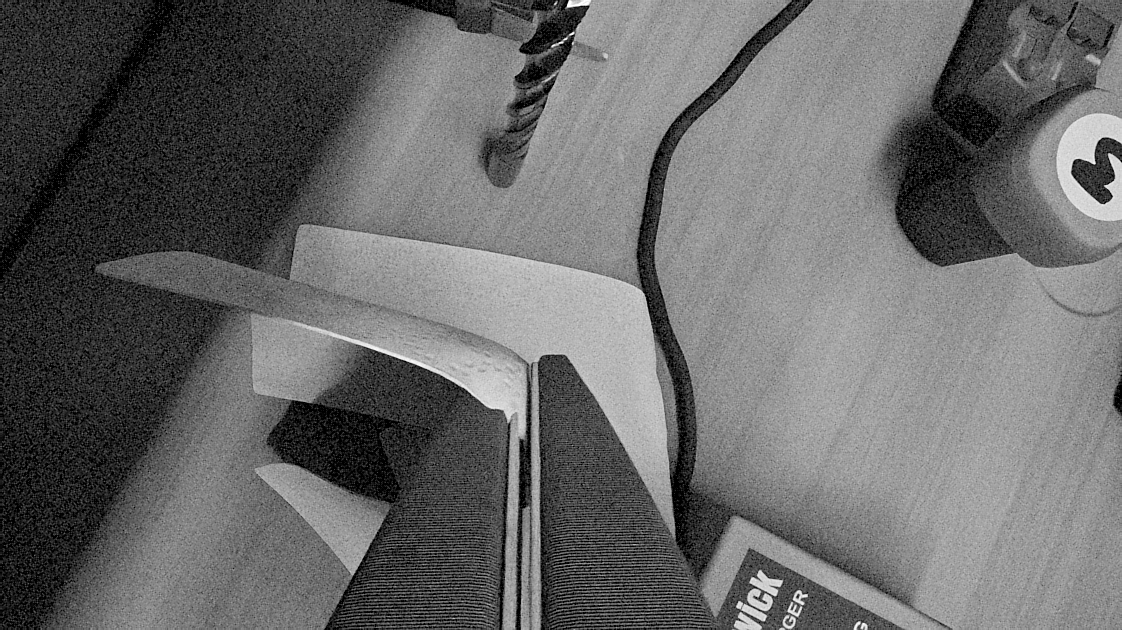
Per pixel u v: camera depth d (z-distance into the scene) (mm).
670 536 90
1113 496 358
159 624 290
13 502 285
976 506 347
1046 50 334
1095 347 363
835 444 338
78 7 264
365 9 319
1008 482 350
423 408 250
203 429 297
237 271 128
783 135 345
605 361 320
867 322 345
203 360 299
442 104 322
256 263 305
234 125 308
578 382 111
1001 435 351
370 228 313
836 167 348
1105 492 358
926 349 349
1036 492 352
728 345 334
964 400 350
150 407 295
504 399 108
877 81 355
